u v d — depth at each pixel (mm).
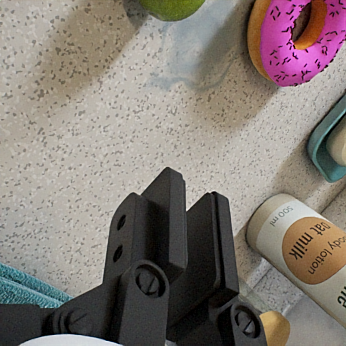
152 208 154
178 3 309
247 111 462
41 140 353
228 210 163
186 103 414
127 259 137
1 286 366
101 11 333
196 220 165
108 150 391
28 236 387
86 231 419
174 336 155
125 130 391
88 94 357
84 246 425
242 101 451
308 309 587
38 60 325
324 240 490
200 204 168
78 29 330
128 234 144
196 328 142
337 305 464
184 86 404
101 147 386
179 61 389
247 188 518
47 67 330
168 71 388
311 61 426
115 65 358
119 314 116
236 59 423
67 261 423
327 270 473
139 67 371
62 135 361
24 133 343
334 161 577
